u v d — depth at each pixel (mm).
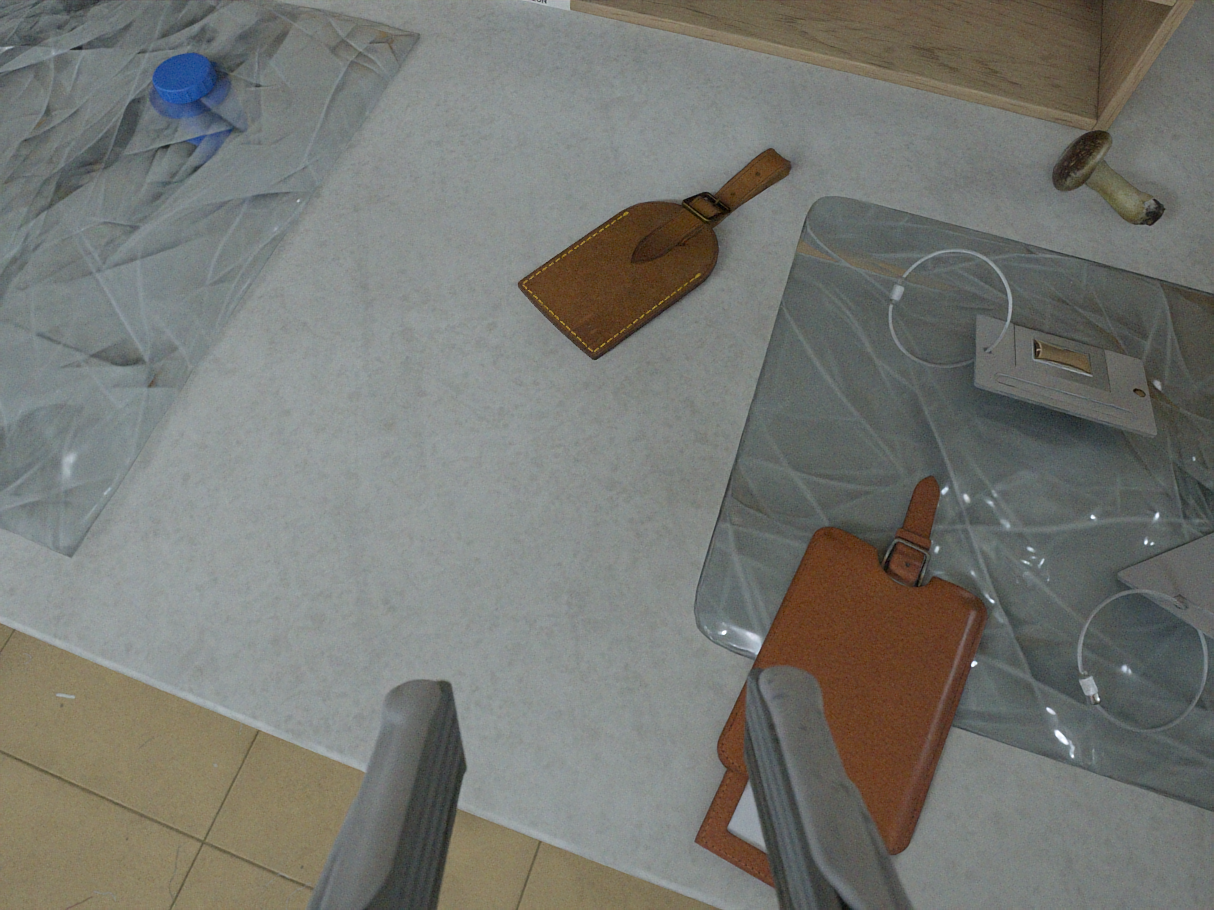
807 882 119
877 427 370
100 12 509
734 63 483
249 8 509
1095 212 430
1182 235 423
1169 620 329
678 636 326
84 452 364
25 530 347
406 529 347
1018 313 399
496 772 303
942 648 316
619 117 462
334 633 327
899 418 372
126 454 364
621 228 417
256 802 1036
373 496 354
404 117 462
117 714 1085
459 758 164
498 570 339
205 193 436
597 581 337
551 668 321
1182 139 456
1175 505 352
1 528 347
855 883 117
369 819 132
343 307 401
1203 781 300
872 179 440
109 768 1054
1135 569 335
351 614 330
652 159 447
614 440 367
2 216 430
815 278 409
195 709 1089
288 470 360
